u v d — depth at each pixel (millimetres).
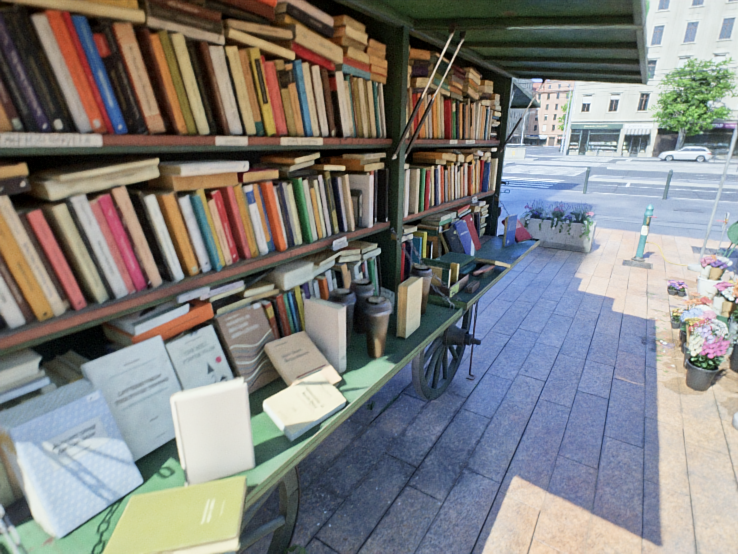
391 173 1756
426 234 2230
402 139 1652
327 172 1438
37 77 718
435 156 2183
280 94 1195
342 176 1502
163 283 1010
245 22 1055
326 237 1501
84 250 842
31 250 764
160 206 985
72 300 834
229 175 1103
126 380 920
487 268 2149
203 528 705
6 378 769
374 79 1574
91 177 834
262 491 848
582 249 6918
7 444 735
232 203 1132
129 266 921
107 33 800
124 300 902
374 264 1827
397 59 1608
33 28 711
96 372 879
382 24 1604
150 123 891
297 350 1212
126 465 835
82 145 779
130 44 830
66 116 771
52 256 791
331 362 1273
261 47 1103
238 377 1145
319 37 1276
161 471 885
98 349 1161
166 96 909
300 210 1358
